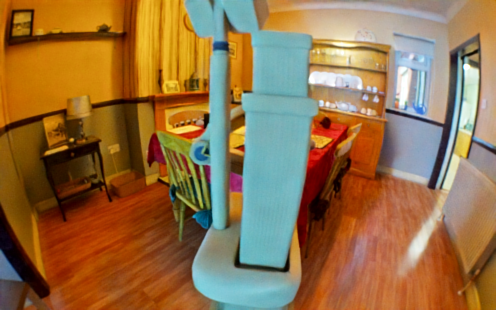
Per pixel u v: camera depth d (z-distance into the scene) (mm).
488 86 624
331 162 1290
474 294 413
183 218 1307
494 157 598
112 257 1150
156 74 1925
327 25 2418
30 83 1133
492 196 514
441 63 1493
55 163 1271
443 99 1642
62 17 1140
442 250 969
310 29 2609
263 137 354
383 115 2192
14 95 1026
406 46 1769
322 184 1121
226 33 412
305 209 759
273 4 2660
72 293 790
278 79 323
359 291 894
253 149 365
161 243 1351
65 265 971
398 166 2378
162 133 941
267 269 454
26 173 1284
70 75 1459
